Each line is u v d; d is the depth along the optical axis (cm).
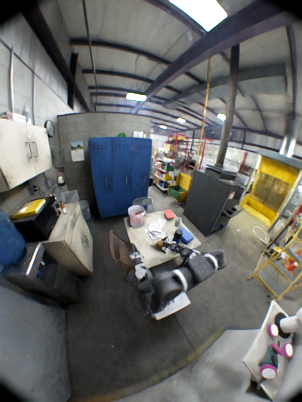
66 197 151.8
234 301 85.3
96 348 36.6
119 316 74.5
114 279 116.4
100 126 152.5
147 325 69.6
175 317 79.0
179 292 28.8
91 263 120.4
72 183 184.6
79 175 184.6
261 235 208.5
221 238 203.7
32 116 47.3
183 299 70.4
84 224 135.4
